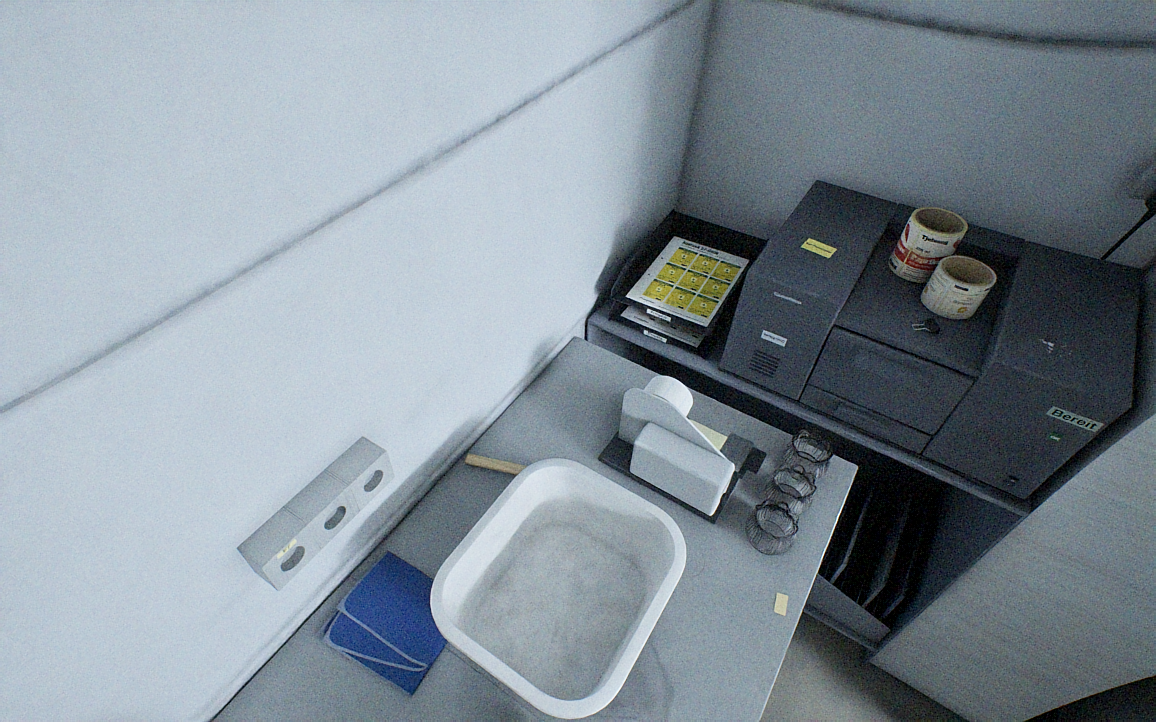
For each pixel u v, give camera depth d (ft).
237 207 2.124
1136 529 3.766
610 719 3.200
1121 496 3.681
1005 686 5.215
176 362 2.175
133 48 1.696
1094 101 3.946
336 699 3.244
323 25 2.117
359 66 2.303
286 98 2.112
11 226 1.643
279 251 2.353
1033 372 3.479
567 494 3.783
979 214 4.621
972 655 5.202
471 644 2.967
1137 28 3.722
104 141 1.724
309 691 3.268
